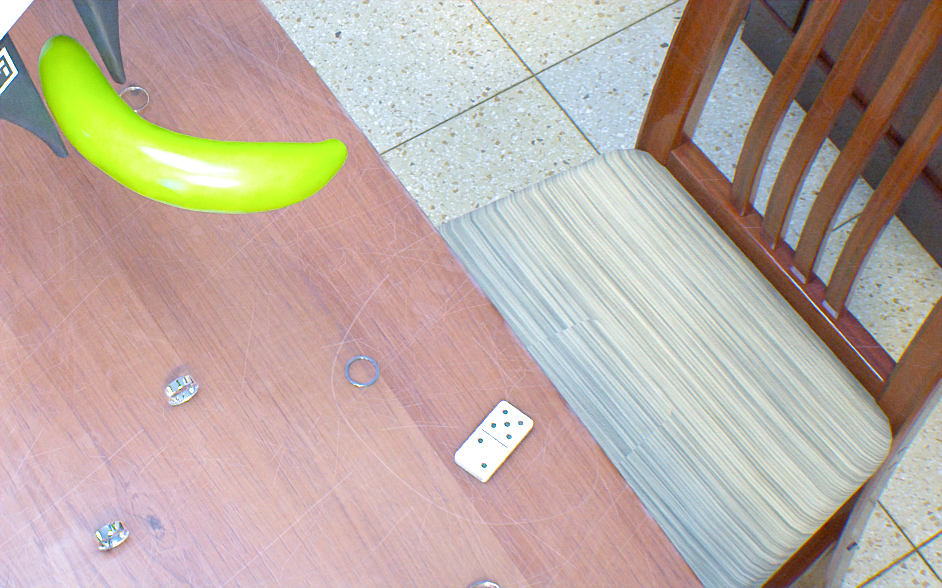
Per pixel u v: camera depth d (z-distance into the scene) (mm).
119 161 1021
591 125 2166
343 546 1132
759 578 1396
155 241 1247
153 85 1311
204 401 1186
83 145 1035
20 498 1157
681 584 1109
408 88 2203
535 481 1148
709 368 1473
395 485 1151
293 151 1023
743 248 1536
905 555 1878
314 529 1139
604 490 1143
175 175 1011
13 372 1202
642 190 1564
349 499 1148
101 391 1193
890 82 1302
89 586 1126
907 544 1884
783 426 1445
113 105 1035
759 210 2099
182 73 1316
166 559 1133
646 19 2241
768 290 1514
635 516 1133
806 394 1459
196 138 1024
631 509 1136
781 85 1393
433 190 2130
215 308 1220
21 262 1243
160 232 1251
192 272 1234
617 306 1505
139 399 1189
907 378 1412
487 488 1147
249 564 1129
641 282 1516
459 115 2181
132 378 1196
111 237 1250
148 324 1216
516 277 1524
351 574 1123
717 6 1436
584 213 1553
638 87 2191
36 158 1284
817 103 1368
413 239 1240
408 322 1209
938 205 2002
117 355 1205
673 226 1545
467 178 2136
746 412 1452
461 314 1210
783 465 1429
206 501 1151
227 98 1303
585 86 2195
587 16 2247
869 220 1365
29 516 1151
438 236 1241
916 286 2039
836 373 1471
